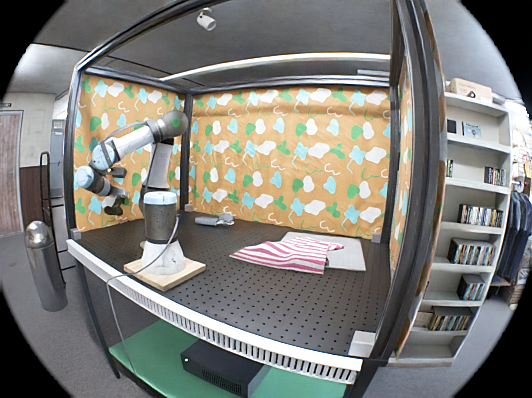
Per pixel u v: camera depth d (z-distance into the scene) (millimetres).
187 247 886
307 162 1170
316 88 1109
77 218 870
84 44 1389
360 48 1698
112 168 737
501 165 900
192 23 1448
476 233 1050
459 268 981
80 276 833
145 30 530
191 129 1450
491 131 938
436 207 315
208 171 1413
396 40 508
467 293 969
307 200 1192
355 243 1008
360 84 978
